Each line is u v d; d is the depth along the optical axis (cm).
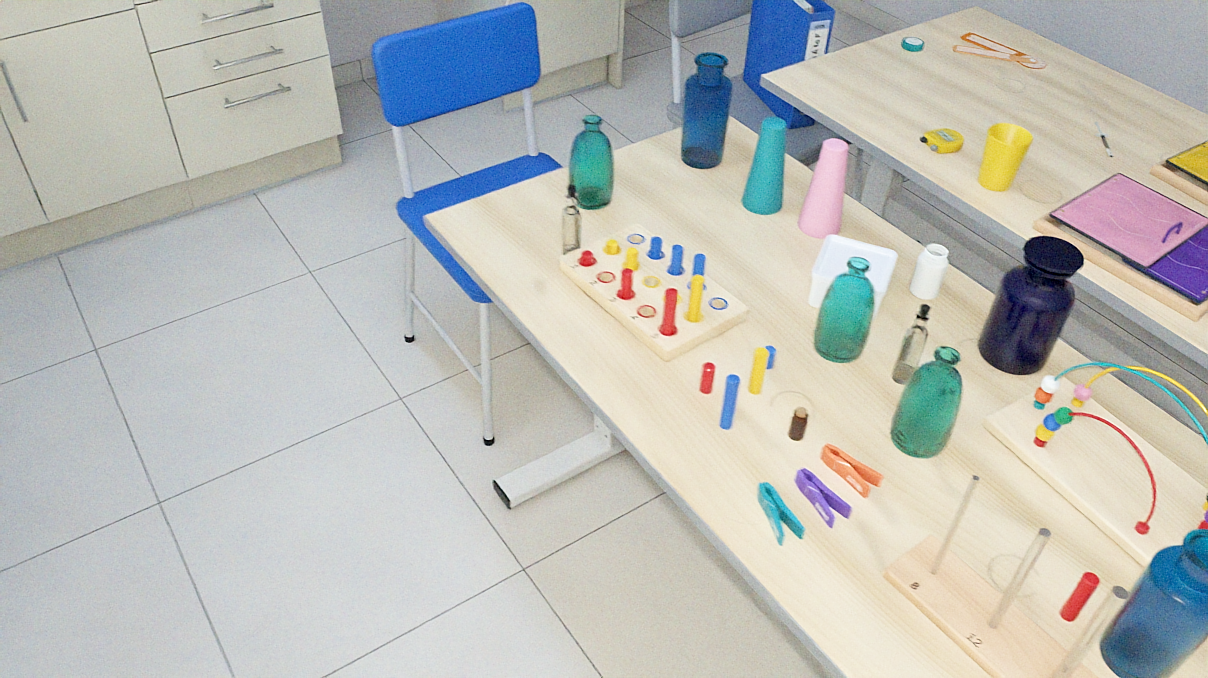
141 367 246.3
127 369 245.7
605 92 357.9
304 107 290.9
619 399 139.8
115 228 285.1
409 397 240.8
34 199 259.9
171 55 259.0
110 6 242.9
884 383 143.5
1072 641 112.3
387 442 229.8
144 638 190.2
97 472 220.7
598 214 173.6
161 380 243.1
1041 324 137.5
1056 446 132.0
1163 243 156.2
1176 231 158.0
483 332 210.6
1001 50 213.1
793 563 119.7
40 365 245.9
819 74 202.6
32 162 254.0
